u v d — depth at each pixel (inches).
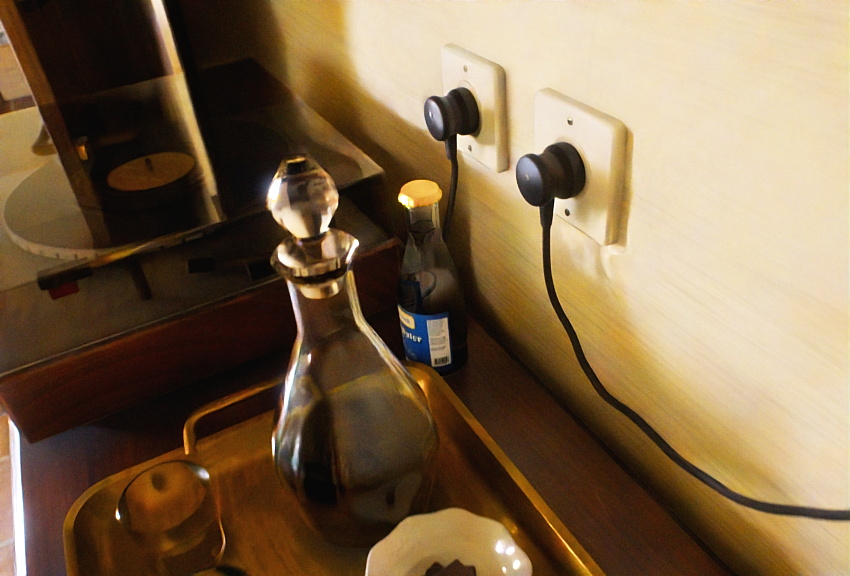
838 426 13.55
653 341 17.94
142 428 22.45
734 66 12.86
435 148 25.84
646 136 15.58
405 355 23.28
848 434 13.41
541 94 18.05
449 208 23.16
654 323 17.64
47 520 19.83
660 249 16.46
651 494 18.84
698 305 15.95
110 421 22.84
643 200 16.41
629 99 15.66
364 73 29.68
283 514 19.09
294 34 36.79
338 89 33.45
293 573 17.61
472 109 21.09
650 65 14.73
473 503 18.83
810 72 11.56
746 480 16.54
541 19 17.52
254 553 18.18
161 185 27.48
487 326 27.18
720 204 14.31
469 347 24.22
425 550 17.50
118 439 22.15
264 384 21.15
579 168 17.32
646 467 20.32
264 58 44.35
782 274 13.51
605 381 20.72
